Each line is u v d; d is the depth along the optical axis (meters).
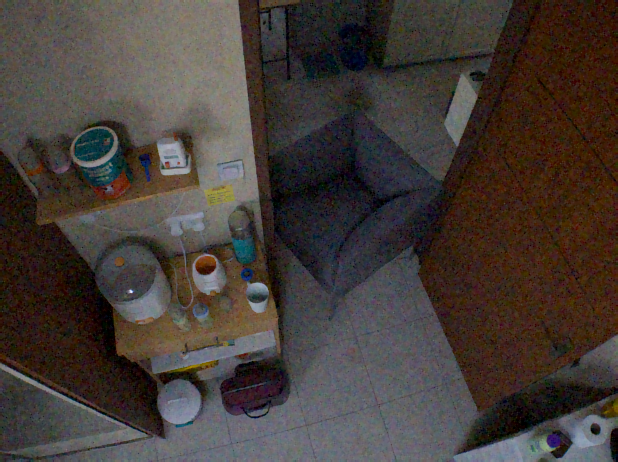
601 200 1.250
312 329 2.647
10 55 0.981
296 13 3.527
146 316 1.713
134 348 1.717
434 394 2.462
